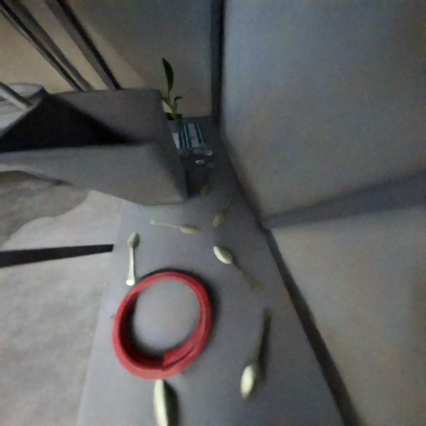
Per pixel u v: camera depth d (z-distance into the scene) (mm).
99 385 256
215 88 692
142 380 259
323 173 223
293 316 312
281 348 283
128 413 239
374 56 137
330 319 280
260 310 318
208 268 369
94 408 242
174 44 549
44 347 411
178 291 339
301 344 286
